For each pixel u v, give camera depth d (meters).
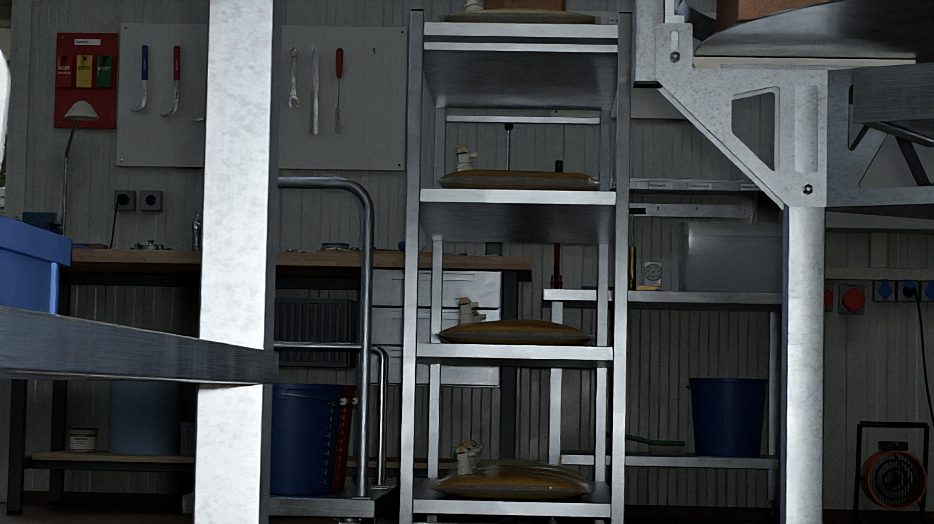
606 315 5.572
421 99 4.451
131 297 7.366
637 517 7.217
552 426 6.701
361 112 7.360
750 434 6.848
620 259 4.411
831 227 7.103
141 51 7.405
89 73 7.376
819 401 2.564
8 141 7.418
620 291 4.406
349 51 7.377
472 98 5.433
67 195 7.402
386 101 7.360
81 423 7.342
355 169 7.347
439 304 5.590
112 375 0.729
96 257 6.664
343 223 7.358
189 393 7.335
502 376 6.626
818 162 2.582
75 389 7.352
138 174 7.397
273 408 4.798
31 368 0.609
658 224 7.315
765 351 7.271
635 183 7.156
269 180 1.167
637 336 7.290
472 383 6.630
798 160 2.586
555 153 7.346
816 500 2.556
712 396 6.846
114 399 7.047
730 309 7.101
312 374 7.322
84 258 6.665
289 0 7.421
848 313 7.239
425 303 6.654
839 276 7.234
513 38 4.505
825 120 2.586
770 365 7.186
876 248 7.236
